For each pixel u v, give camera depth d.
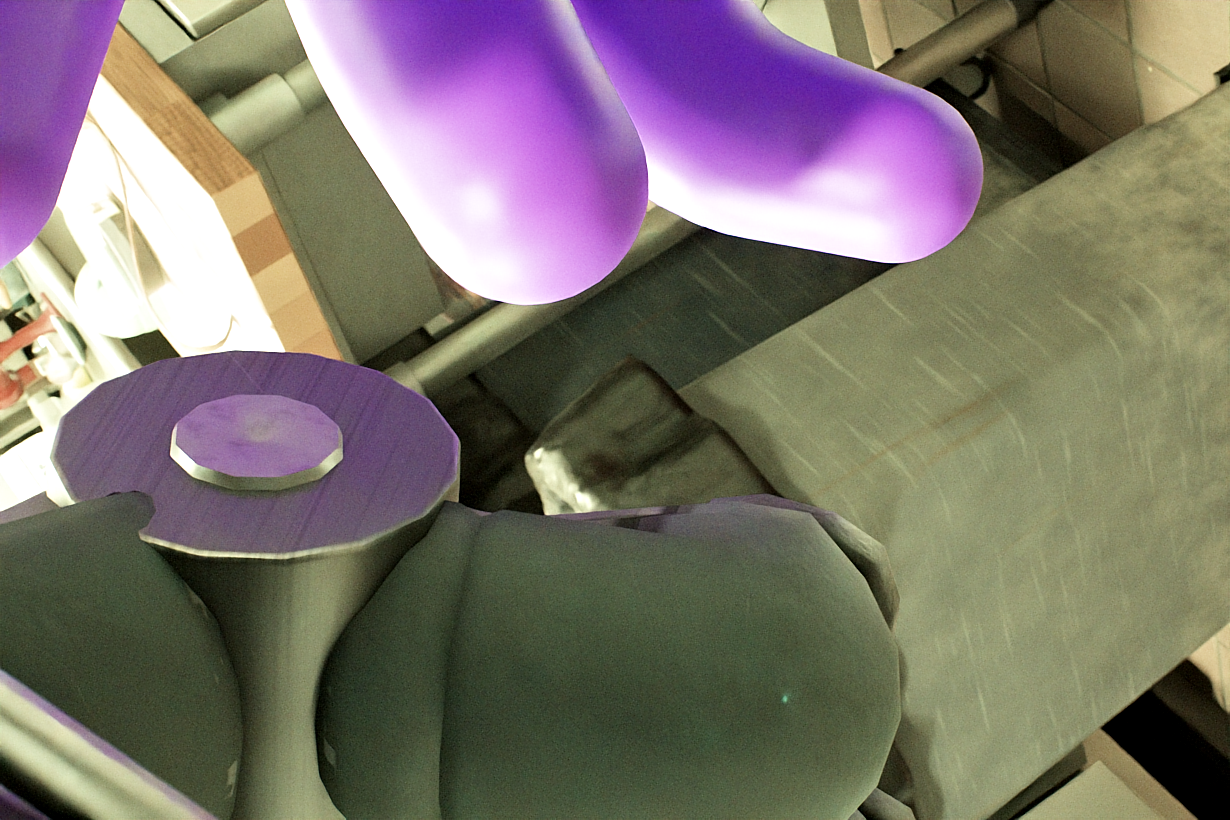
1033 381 2.177
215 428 0.116
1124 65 2.771
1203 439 2.327
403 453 0.117
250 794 0.115
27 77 0.173
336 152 2.475
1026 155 2.880
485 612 0.112
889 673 0.116
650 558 0.113
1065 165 3.021
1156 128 2.348
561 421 2.204
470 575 0.113
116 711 0.107
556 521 0.114
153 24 2.352
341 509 0.113
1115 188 2.307
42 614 0.106
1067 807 3.344
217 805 0.112
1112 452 2.258
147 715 0.108
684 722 0.111
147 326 2.798
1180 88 2.699
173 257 2.548
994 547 2.230
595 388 2.213
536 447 2.208
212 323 2.570
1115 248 2.258
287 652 0.112
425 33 0.203
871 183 0.220
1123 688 2.458
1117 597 2.375
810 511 0.123
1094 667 2.412
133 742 0.108
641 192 0.205
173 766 0.109
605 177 0.201
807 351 2.242
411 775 0.113
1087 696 2.430
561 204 0.200
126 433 0.116
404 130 0.203
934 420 2.163
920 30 3.151
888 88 0.223
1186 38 2.635
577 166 0.200
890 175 0.220
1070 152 2.992
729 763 0.111
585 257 0.203
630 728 0.111
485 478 2.687
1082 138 2.947
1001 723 2.371
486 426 2.740
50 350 4.875
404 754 0.113
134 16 2.366
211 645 0.110
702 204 0.227
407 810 0.115
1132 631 2.418
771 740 0.111
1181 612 2.449
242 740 0.113
